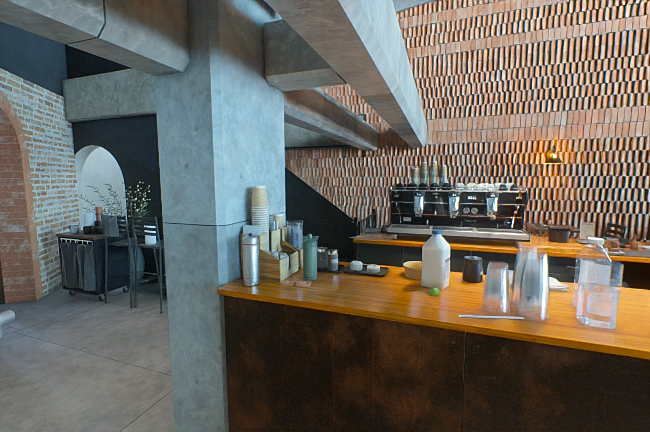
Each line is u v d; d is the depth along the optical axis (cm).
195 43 142.9
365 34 118.9
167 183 156.9
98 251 370.8
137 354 265.5
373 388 126.5
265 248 161.6
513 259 250.0
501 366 109.2
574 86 472.1
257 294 138.2
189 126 148.7
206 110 144.5
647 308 122.0
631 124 451.1
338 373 131.3
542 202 499.6
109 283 384.6
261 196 162.1
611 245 242.2
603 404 99.9
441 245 141.8
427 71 539.9
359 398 129.1
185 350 164.1
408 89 245.9
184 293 160.3
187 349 163.5
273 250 169.6
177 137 151.8
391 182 579.3
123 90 414.8
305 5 95.8
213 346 157.2
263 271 157.3
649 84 439.4
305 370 136.7
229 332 149.0
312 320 133.0
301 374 137.6
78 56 456.9
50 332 304.0
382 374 124.6
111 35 112.6
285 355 139.5
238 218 160.1
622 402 98.1
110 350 271.8
